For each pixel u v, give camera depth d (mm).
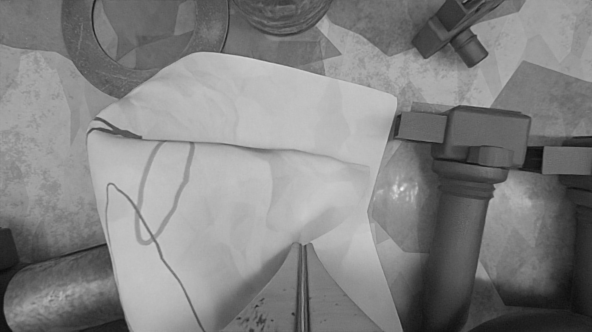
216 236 134
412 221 192
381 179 193
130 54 199
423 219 192
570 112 187
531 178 189
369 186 192
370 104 183
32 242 204
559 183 188
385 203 193
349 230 190
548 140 188
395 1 191
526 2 187
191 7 197
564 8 186
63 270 158
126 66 199
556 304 189
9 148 204
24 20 202
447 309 168
